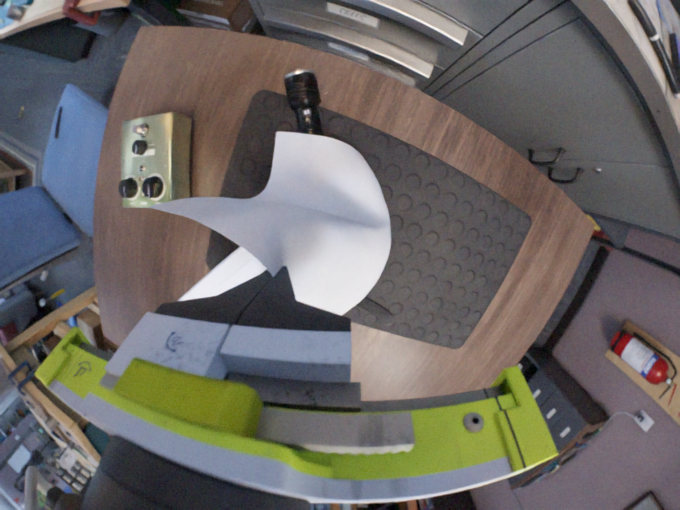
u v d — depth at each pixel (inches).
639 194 10.67
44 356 38.17
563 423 27.05
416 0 8.56
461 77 14.43
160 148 7.86
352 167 9.08
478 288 12.34
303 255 5.62
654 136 5.51
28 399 11.64
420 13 8.90
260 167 10.12
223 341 2.47
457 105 19.29
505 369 2.33
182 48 8.05
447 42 9.90
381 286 12.05
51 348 23.07
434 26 9.15
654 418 13.65
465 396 2.32
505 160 10.38
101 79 28.12
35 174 31.78
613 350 28.54
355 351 13.49
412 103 9.57
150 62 8.04
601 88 6.48
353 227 7.12
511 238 11.50
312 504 86.78
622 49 3.28
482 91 14.76
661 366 15.85
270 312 3.04
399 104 9.59
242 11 23.81
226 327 2.60
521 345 14.28
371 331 13.07
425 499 46.37
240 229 4.41
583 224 11.55
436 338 13.26
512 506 30.90
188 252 11.37
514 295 12.83
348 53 17.70
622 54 3.46
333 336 2.56
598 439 23.59
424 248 11.51
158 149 7.86
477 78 13.46
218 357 2.32
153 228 10.88
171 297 12.17
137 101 8.67
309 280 6.11
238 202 5.65
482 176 10.63
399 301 12.35
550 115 12.08
